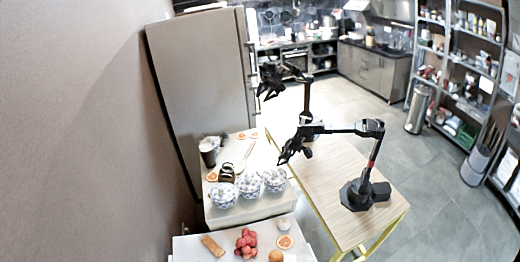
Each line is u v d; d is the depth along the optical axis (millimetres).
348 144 1198
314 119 1450
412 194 1312
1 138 195
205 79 1414
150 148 1038
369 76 3165
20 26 258
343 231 692
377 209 721
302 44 3889
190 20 1235
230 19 1268
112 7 796
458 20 1197
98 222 418
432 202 1102
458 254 460
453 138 1493
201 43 1308
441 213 939
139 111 993
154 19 1733
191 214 1582
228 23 1278
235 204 837
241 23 1289
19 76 262
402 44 2643
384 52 2653
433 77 1892
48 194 281
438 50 1695
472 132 1290
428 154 1627
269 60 4018
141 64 1166
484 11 754
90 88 560
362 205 768
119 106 763
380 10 2670
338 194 885
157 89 1463
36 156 280
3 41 211
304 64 4079
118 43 843
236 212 797
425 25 1996
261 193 869
